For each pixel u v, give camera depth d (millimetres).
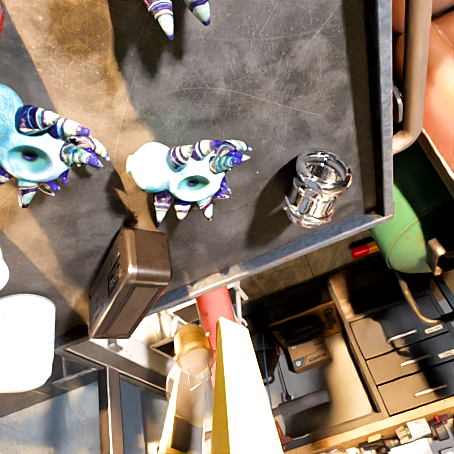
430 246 928
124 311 436
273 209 477
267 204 466
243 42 306
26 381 451
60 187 373
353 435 2036
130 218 429
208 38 297
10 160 294
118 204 408
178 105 335
